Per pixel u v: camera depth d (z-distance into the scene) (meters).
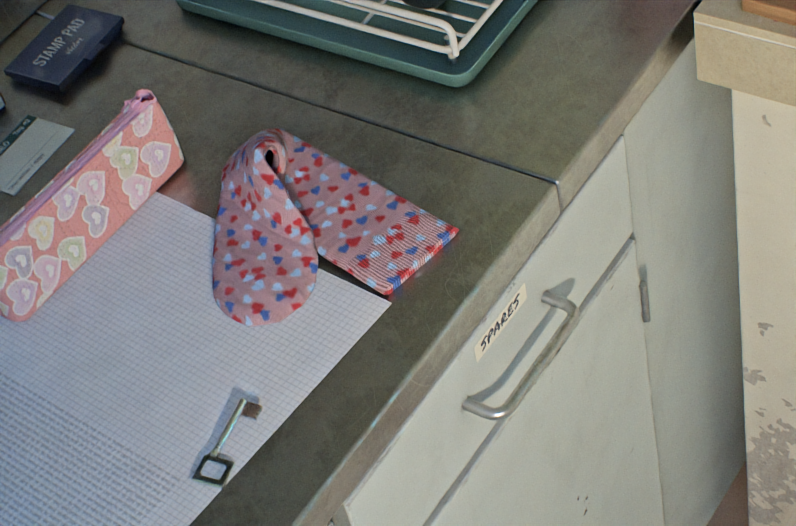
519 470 1.390
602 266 1.403
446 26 1.321
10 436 1.191
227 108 1.400
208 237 1.295
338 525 1.187
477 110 1.342
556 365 1.387
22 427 1.194
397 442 1.188
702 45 1.367
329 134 1.354
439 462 1.256
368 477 1.168
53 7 1.546
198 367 1.204
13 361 1.241
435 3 1.370
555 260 1.319
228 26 1.478
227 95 1.412
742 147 1.502
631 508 1.660
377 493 1.186
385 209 1.270
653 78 1.360
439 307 1.203
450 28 1.322
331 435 1.140
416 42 1.363
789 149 1.469
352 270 1.234
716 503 1.974
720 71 1.377
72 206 1.281
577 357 1.420
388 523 1.216
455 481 1.306
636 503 1.668
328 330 1.206
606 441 1.542
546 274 1.313
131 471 1.149
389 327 1.198
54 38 1.489
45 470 1.163
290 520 1.097
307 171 1.315
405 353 1.179
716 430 1.884
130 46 1.484
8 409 1.209
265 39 1.455
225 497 1.120
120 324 1.248
